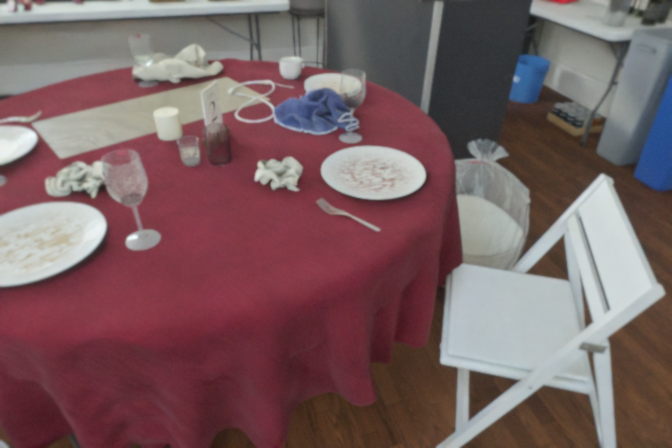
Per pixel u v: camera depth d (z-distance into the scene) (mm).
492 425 1494
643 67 2617
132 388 877
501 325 1249
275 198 1149
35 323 802
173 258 959
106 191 1157
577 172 2844
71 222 1035
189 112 1557
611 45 3005
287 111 1524
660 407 1560
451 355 1181
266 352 877
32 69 3564
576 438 1465
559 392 1598
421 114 1573
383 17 2246
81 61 3638
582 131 3262
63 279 901
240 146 1369
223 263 950
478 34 1883
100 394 882
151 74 1737
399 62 2158
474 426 1258
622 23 2762
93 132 1418
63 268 891
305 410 1521
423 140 1410
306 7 3441
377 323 1102
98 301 852
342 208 1121
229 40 3890
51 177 1160
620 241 1040
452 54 1898
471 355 1167
